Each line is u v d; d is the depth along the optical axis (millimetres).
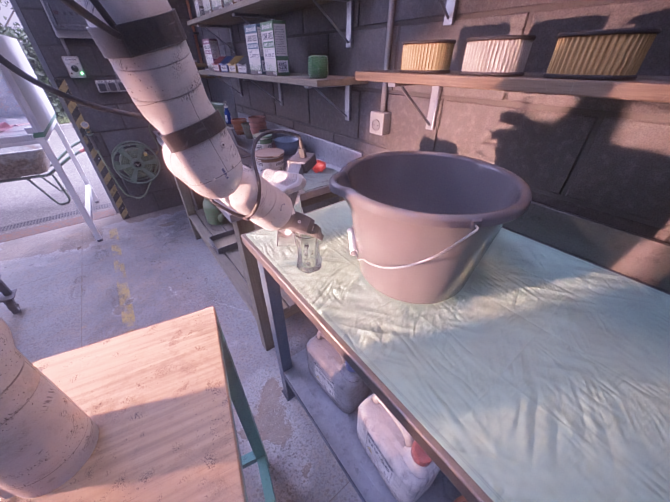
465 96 822
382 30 966
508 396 422
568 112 655
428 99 919
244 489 370
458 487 350
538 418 396
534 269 672
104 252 2269
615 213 650
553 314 554
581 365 463
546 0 616
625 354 479
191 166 305
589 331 520
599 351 484
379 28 974
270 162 1296
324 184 1213
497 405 411
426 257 465
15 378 291
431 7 813
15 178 2762
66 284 1948
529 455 359
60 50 2016
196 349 514
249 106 2066
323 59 989
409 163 671
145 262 2152
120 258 2198
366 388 1002
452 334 517
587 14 575
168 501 338
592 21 573
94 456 376
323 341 1058
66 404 351
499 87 532
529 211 770
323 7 1147
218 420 413
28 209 2944
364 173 635
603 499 323
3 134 1850
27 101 1823
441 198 679
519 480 338
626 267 646
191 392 448
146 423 410
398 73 696
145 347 519
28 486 326
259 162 1305
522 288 617
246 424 837
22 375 298
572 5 591
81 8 180
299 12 1274
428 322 540
